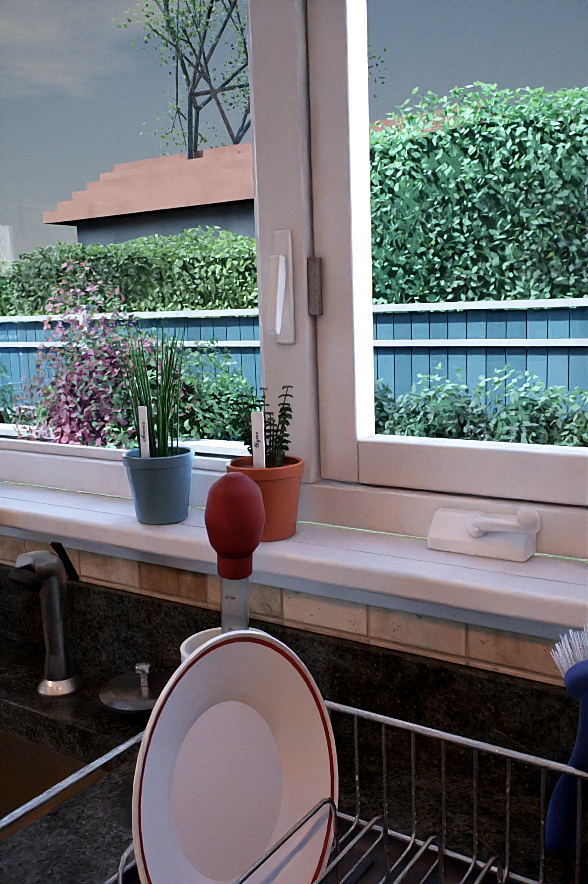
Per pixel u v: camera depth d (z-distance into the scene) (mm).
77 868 661
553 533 780
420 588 744
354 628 831
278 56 862
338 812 673
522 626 726
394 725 628
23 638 1113
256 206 922
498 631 746
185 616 942
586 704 521
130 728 880
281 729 597
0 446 1234
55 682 959
